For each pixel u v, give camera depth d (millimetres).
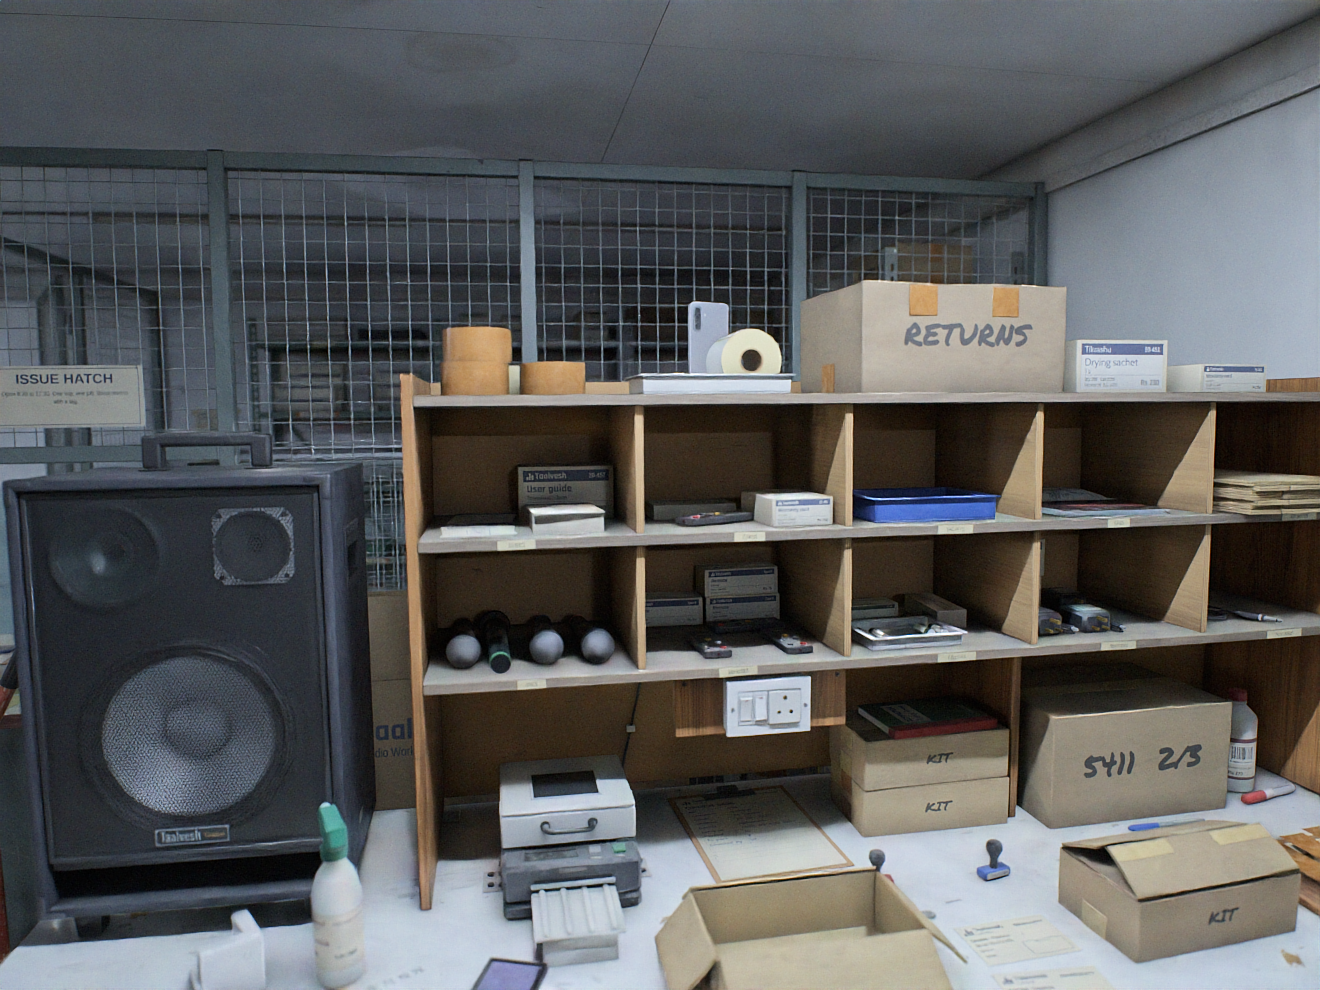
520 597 1627
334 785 1233
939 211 3149
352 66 1906
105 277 3872
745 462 1682
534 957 1177
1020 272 2643
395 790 1916
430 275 4724
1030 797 1575
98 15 1627
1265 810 1570
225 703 1250
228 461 2187
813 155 2622
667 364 4991
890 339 1374
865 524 1395
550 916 1194
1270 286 1797
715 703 1385
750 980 1007
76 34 1705
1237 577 1810
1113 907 1176
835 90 2087
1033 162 2589
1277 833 1483
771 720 1358
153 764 1193
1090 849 1271
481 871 1404
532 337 2295
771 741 1738
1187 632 1506
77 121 2210
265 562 1199
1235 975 1108
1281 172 1760
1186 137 1990
